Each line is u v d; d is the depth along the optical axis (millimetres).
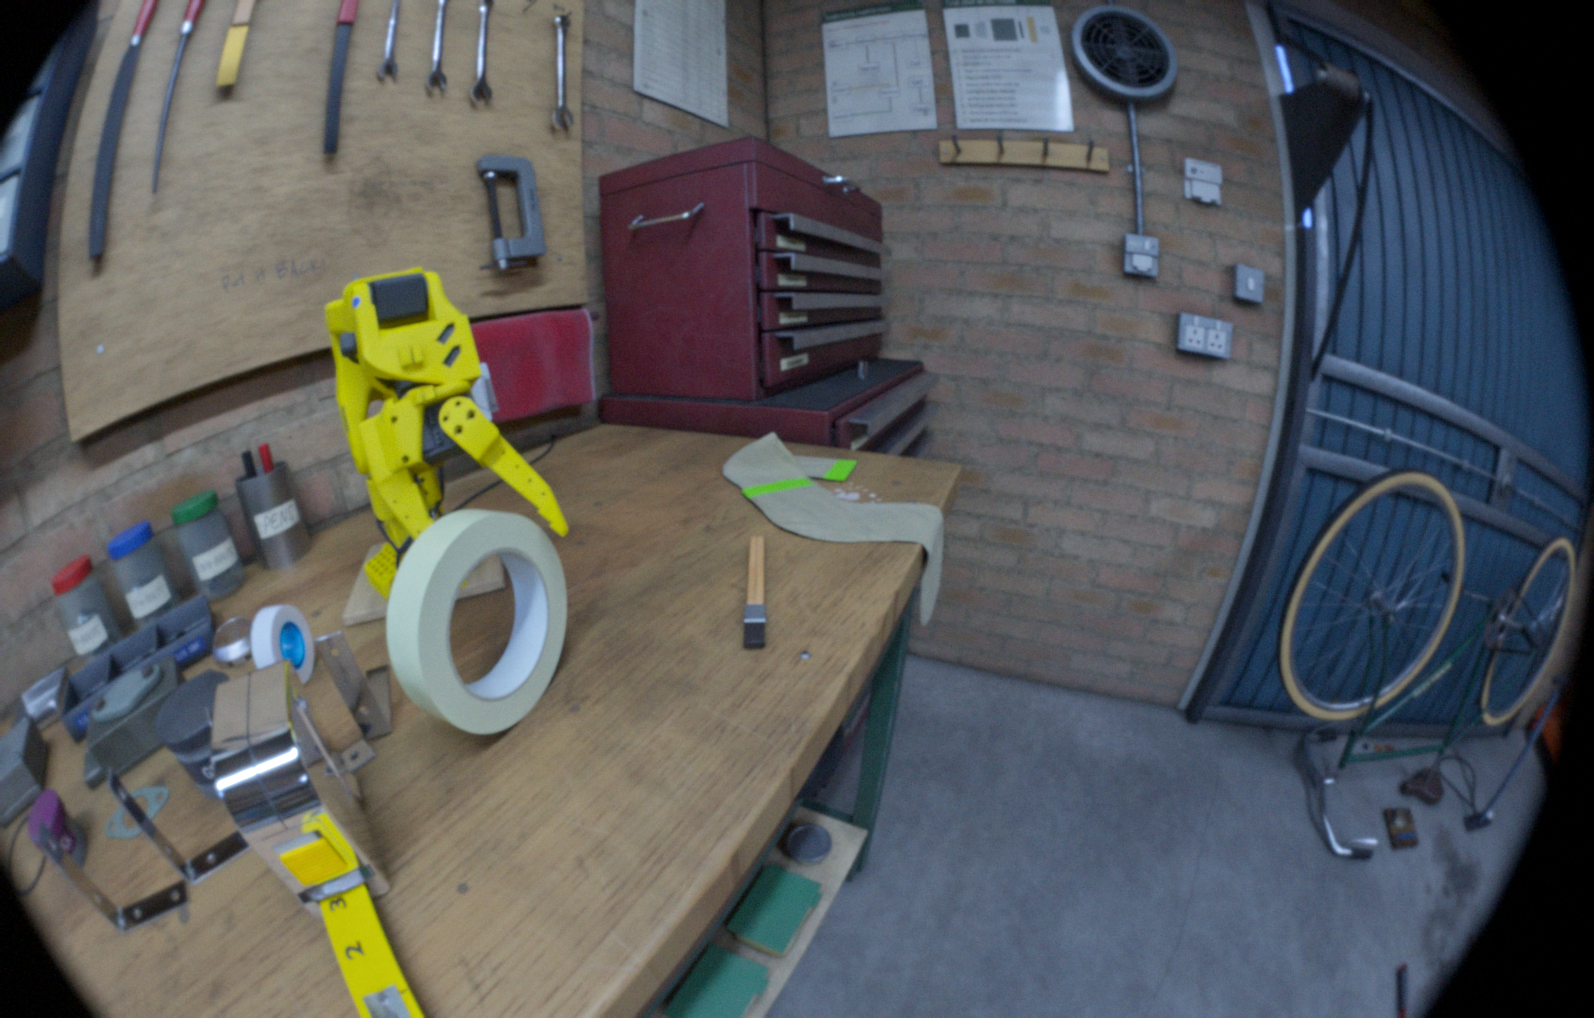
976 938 739
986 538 1383
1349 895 365
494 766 221
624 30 730
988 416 1269
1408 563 628
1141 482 1106
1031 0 752
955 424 1322
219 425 364
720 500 547
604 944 141
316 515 501
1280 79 478
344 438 525
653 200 721
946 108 1009
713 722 257
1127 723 1206
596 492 584
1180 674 1176
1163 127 752
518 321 673
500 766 221
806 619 343
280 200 342
